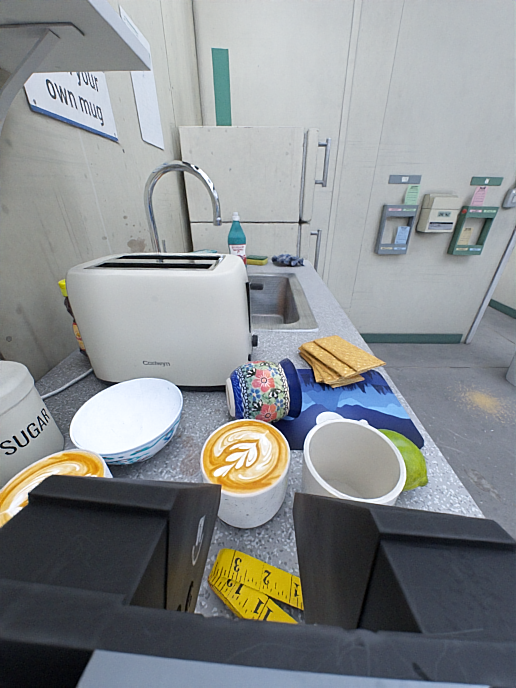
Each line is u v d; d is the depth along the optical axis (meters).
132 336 0.367
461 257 2.016
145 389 0.352
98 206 0.607
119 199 0.696
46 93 0.450
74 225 0.530
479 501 1.145
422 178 1.751
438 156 1.687
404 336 2.362
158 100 0.940
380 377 0.451
